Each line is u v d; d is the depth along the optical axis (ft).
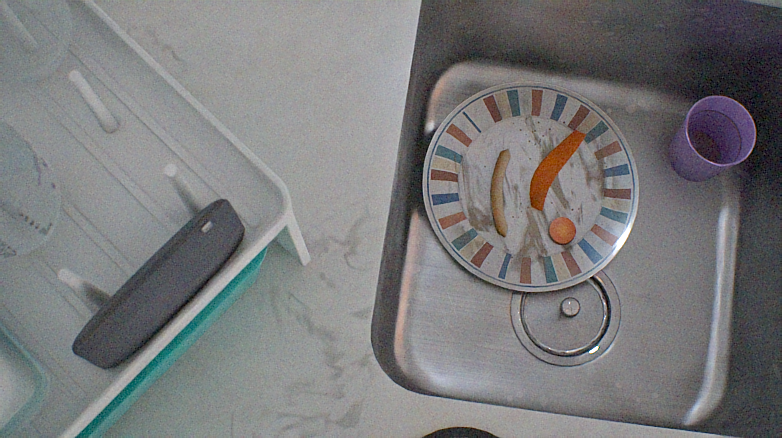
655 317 3.316
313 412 2.430
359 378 2.452
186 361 2.449
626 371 3.274
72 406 1.893
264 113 2.595
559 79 3.472
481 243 3.324
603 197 3.374
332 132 2.588
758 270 3.210
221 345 2.460
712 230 3.383
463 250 3.308
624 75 3.430
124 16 2.646
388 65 2.633
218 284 1.900
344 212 2.543
